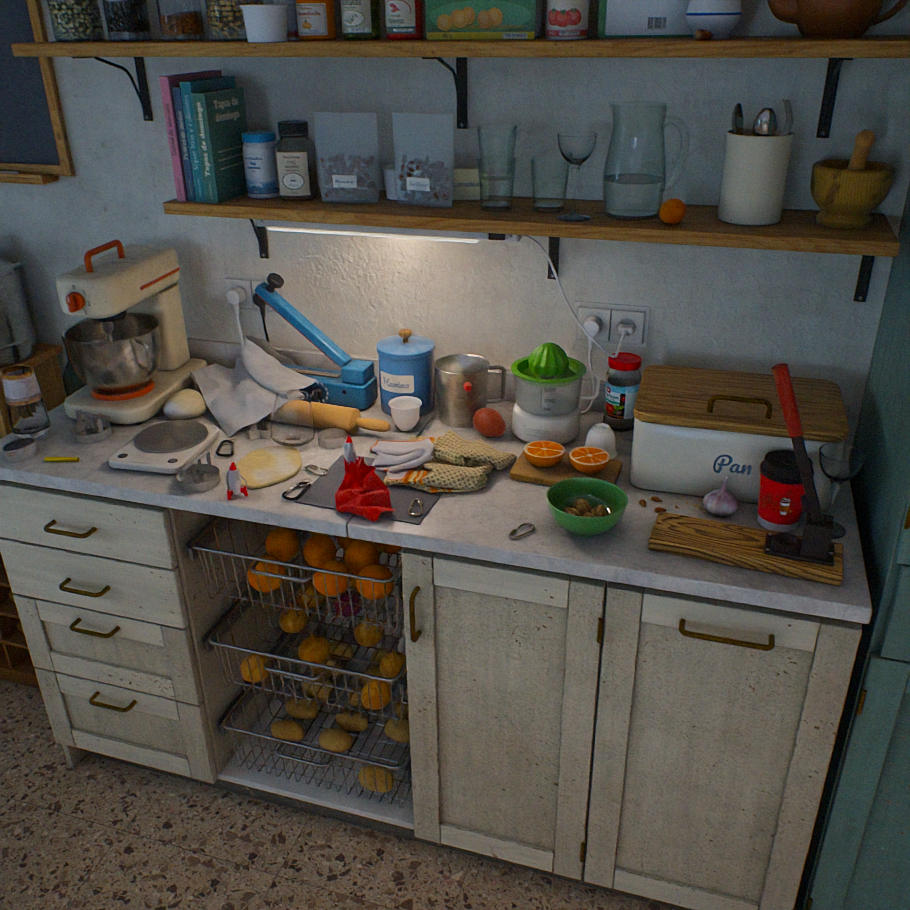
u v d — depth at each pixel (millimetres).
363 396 1966
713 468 1587
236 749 2120
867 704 1443
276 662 2220
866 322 1732
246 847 2017
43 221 2229
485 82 1754
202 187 1805
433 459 1723
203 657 1919
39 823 2085
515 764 1734
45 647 2018
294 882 1934
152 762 2087
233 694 2071
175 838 2041
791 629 1404
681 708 1549
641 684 1553
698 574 1405
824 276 1719
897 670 1399
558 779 1705
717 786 1601
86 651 1992
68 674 2045
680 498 1620
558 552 1467
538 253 1873
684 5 1512
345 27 1644
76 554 1847
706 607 1434
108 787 2178
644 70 1657
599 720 1607
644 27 1536
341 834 2045
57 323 2360
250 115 1936
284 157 1771
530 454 1684
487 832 1846
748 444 1549
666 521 1507
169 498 1661
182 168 1802
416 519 1562
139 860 1990
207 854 2002
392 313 2041
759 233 1508
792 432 1332
